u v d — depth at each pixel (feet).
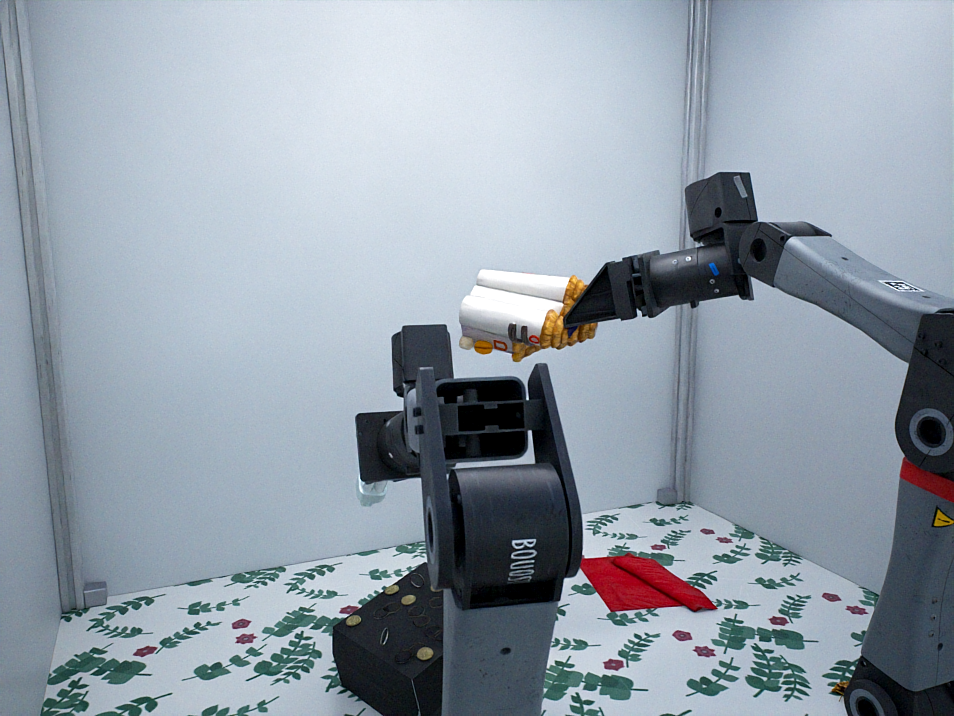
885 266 3.639
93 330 3.630
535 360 4.597
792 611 3.648
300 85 3.826
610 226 4.659
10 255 3.029
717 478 4.843
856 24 3.691
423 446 1.435
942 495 1.973
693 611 3.653
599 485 4.924
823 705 2.932
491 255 4.378
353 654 2.934
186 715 2.896
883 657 2.178
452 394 1.725
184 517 3.929
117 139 3.546
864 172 3.707
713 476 4.876
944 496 1.969
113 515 3.792
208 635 3.466
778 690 3.028
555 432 1.404
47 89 3.409
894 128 3.545
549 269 4.539
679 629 3.490
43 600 3.176
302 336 4.024
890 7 3.522
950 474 1.959
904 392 2.014
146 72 3.551
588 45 4.414
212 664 3.234
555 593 1.361
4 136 3.111
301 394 4.069
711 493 4.906
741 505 4.660
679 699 2.973
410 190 4.132
